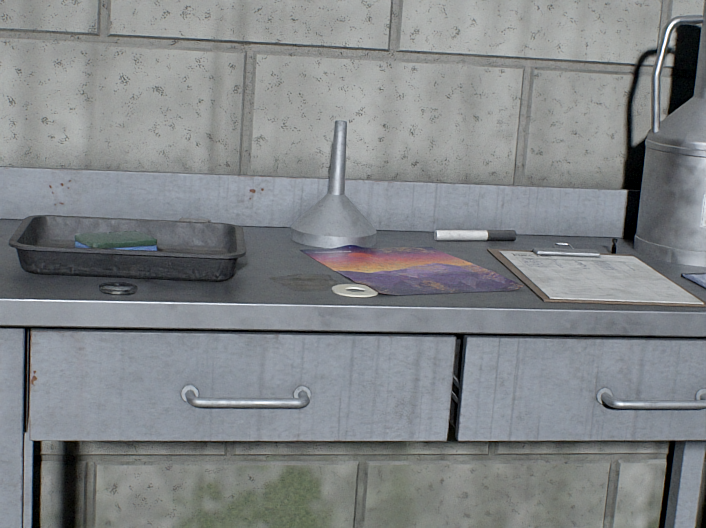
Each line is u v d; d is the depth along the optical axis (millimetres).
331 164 2056
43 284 1690
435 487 2345
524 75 2220
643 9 2227
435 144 2212
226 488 2275
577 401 1795
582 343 1778
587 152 2263
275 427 1725
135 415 1688
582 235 2252
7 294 1629
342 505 2320
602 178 2278
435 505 2353
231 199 2130
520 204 2220
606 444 2388
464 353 1756
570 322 1753
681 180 2067
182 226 1933
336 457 2306
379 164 2202
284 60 2137
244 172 2170
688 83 2269
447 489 2350
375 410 1745
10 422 1677
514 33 2196
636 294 1837
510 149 2237
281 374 1711
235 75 2128
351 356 1723
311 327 1690
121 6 2073
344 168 2056
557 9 2200
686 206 2070
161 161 2136
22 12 2048
